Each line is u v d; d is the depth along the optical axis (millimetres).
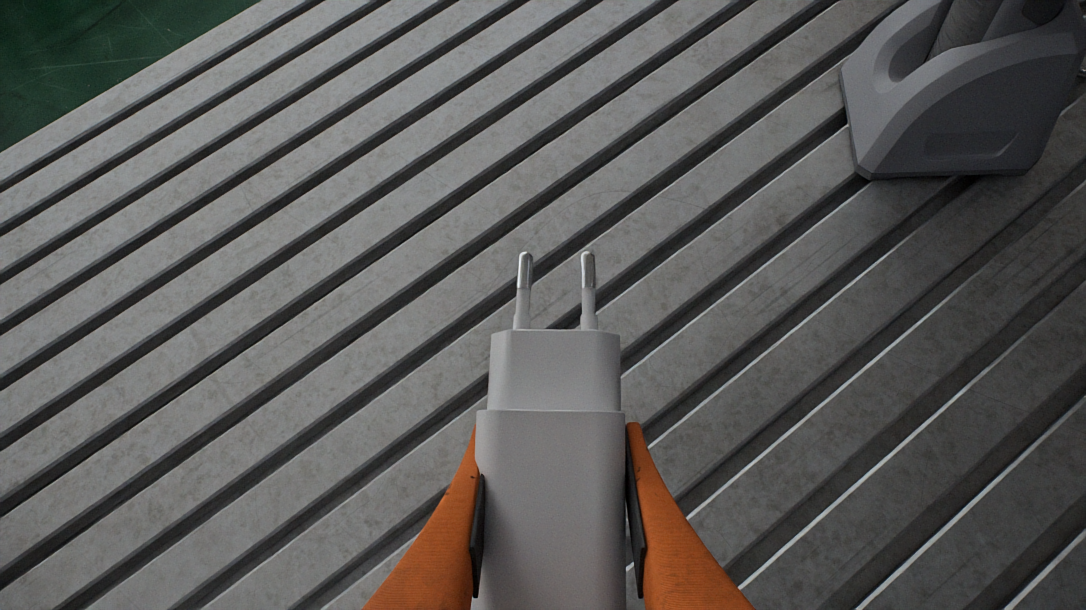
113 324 399
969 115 339
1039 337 331
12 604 335
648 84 429
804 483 315
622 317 362
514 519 165
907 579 293
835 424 325
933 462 312
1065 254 348
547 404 180
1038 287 342
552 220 394
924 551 297
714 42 438
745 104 413
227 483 349
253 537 335
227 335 386
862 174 380
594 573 161
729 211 396
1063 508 298
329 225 418
